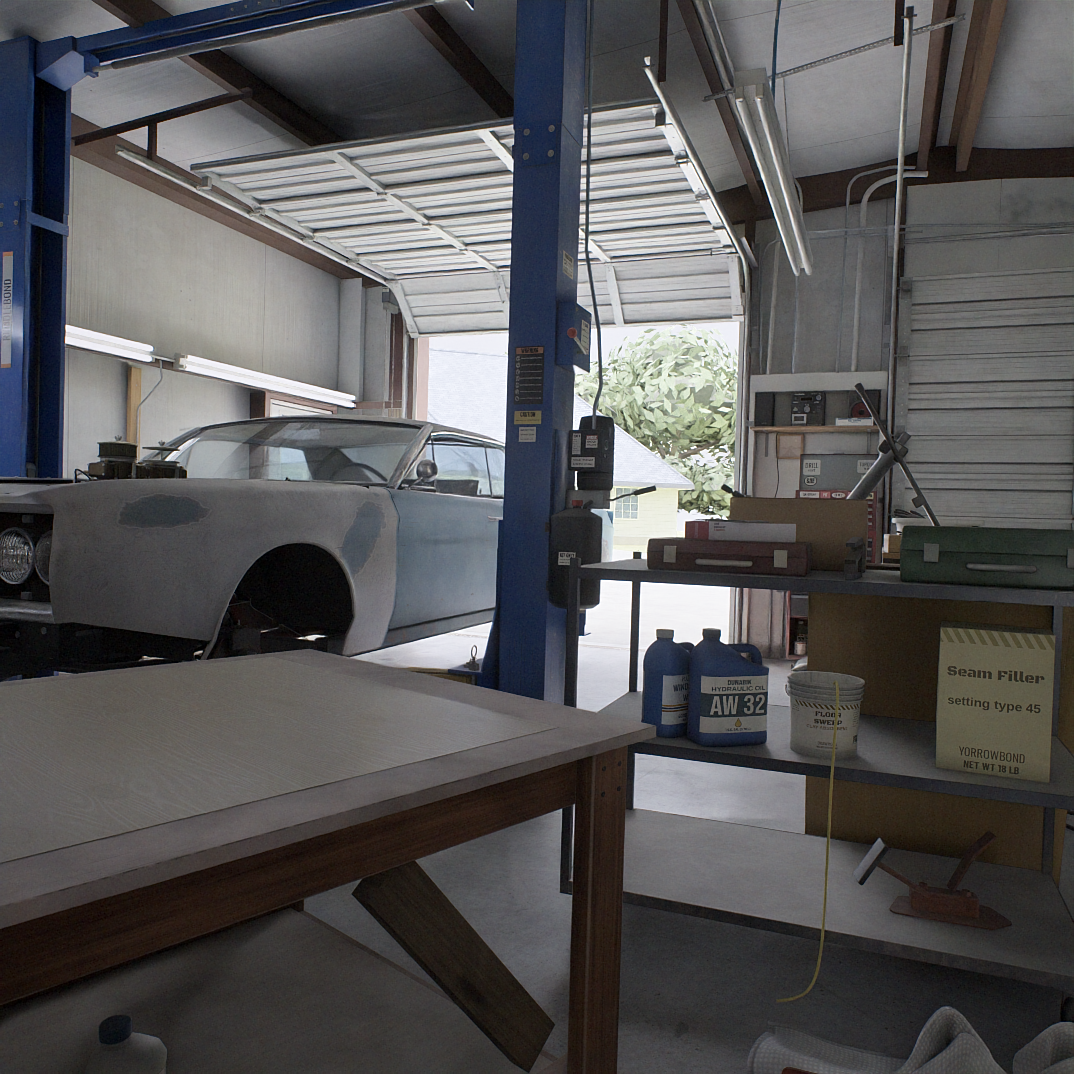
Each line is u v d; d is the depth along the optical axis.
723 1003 2.067
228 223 7.138
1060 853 2.757
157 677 1.712
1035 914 2.245
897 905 2.262
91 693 1.552
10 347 4.694
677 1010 2.032
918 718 2.777
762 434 7.320
